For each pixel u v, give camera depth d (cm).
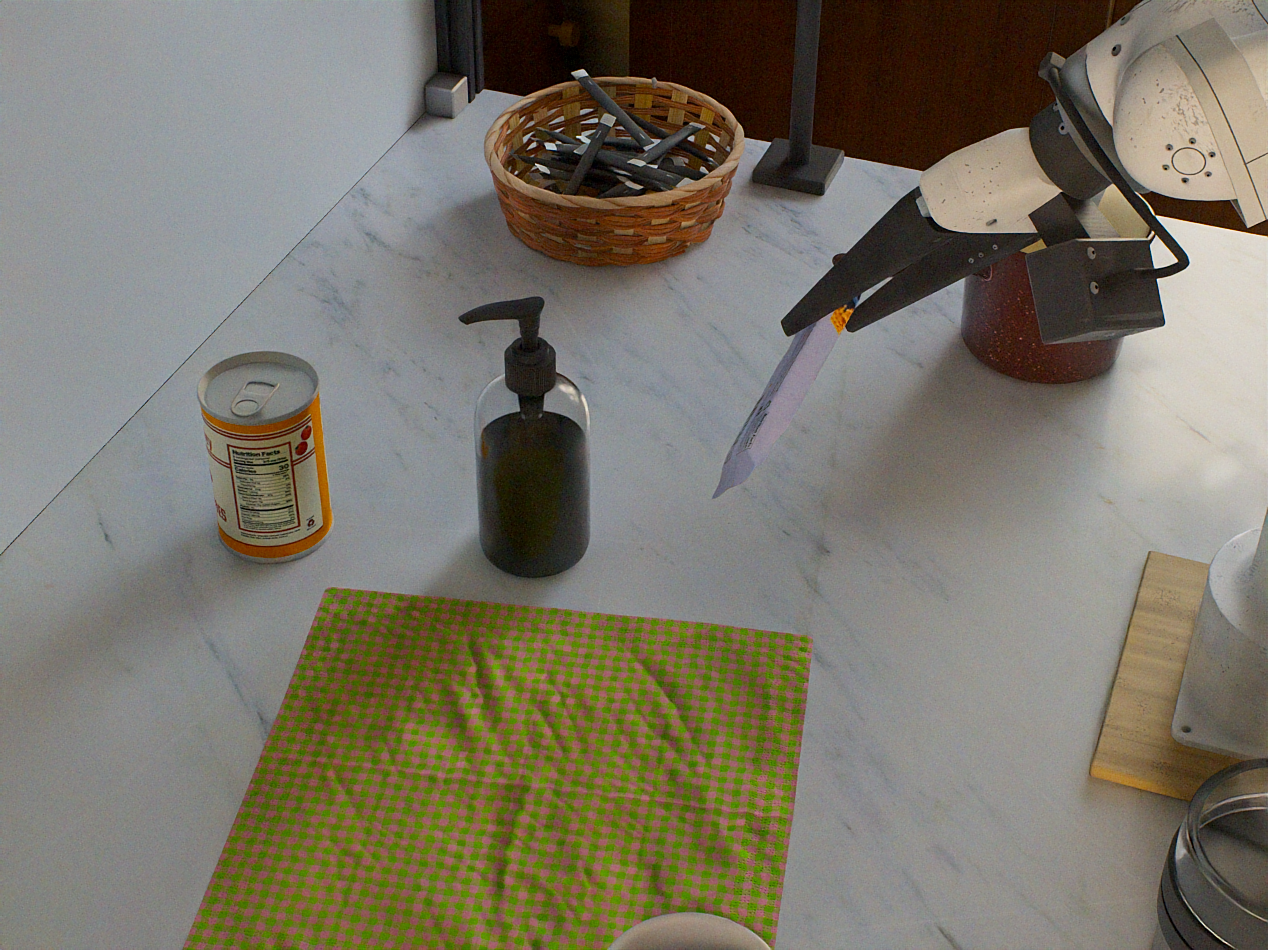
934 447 135.0
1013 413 138.1
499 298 148.7
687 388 140.0
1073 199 101.2
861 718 115.0
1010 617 121.8
